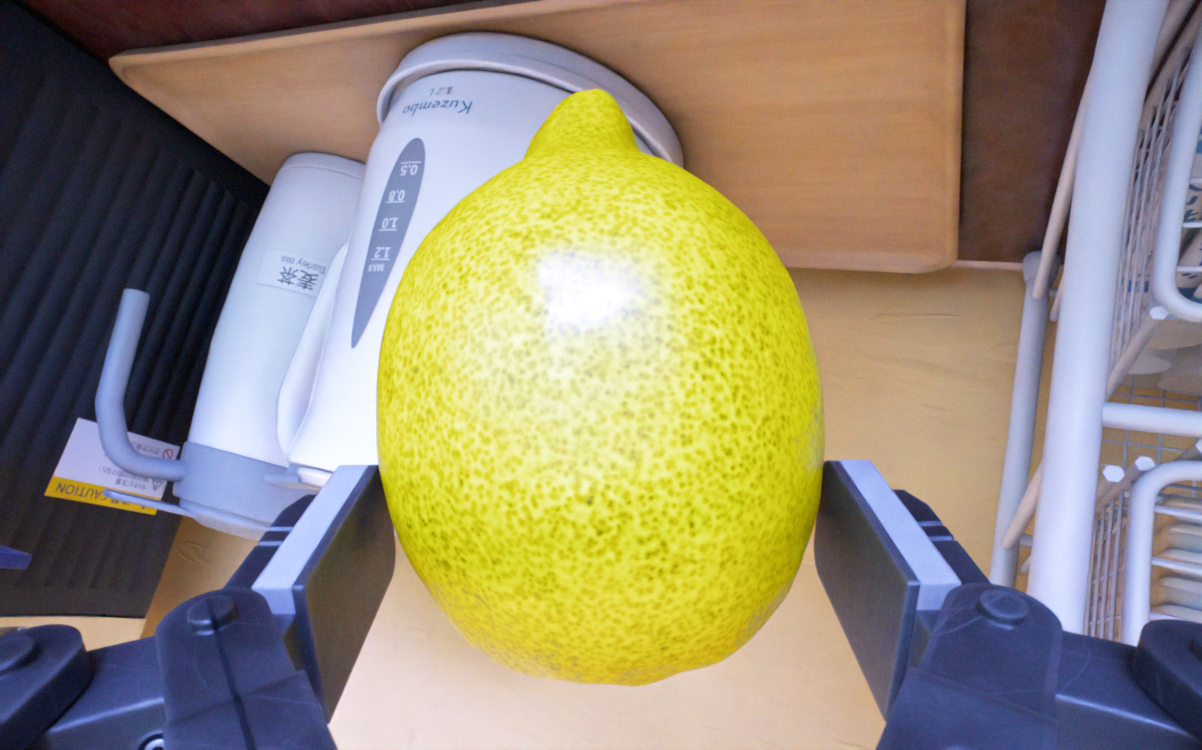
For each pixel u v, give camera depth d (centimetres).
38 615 47.9
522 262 10.2
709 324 10.1
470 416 10.0
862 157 36.0
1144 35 20.4
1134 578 17.2
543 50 33.3
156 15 40.7
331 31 36.1
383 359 11.8
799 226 43.8
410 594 55.1
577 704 47.6
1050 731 6.3
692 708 44.7
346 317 33.3
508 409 9.8
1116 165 19.6
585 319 9.8
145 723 8.1
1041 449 41.5
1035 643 8.0
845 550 11.6
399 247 32.3
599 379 9.7
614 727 46.2
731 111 35.2
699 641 10.6
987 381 43.8
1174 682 7.7
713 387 9.9
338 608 10.5
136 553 52.0
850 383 47.0
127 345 44.6
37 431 45.7
